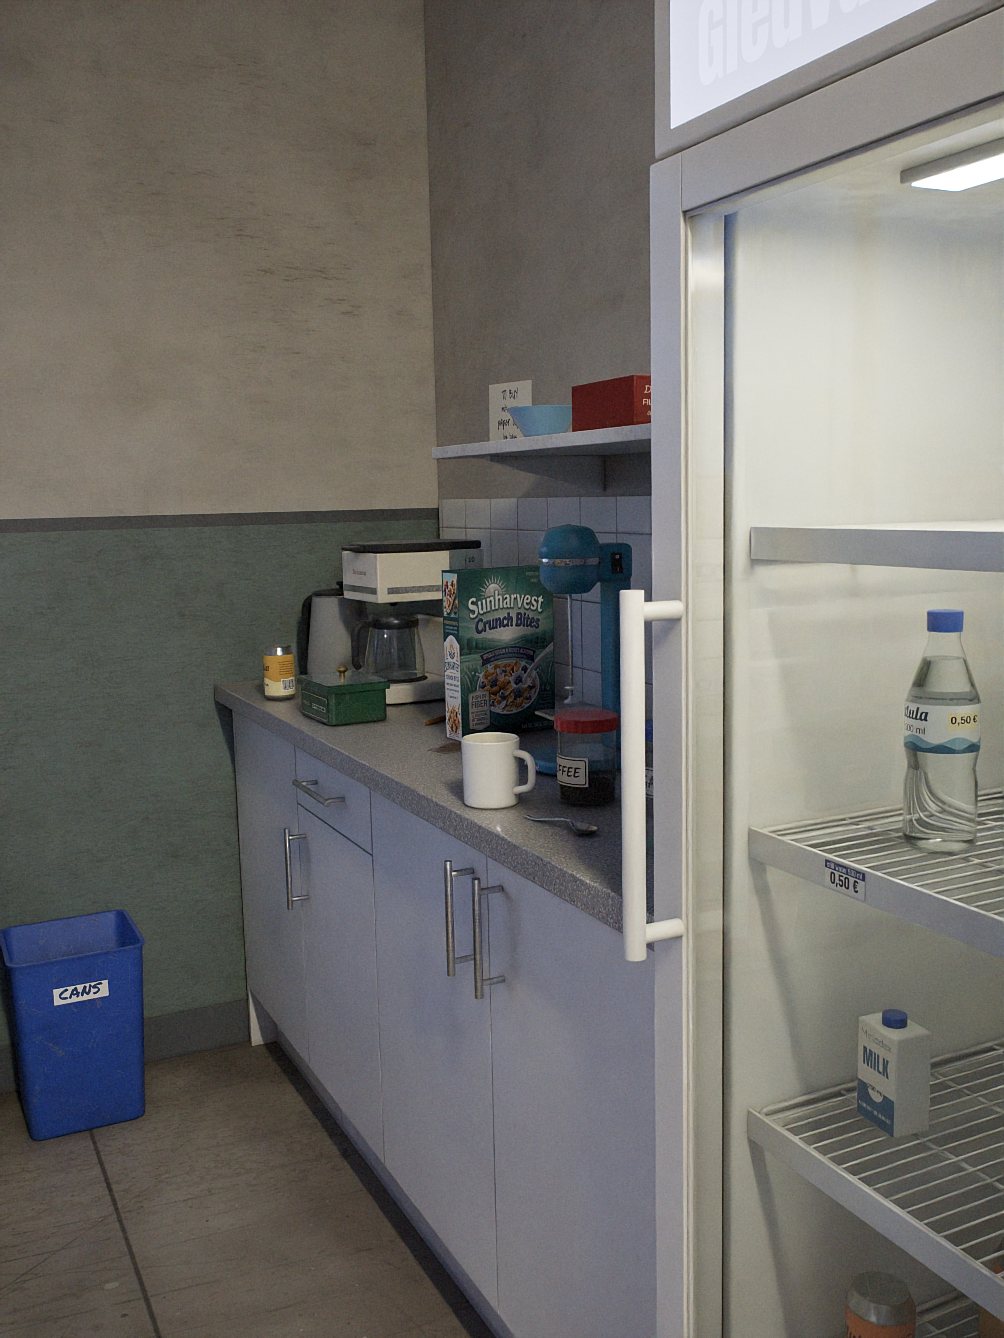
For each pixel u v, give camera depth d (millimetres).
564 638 2617
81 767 2858
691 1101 1188
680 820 1155
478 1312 2050
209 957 3044
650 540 2292
